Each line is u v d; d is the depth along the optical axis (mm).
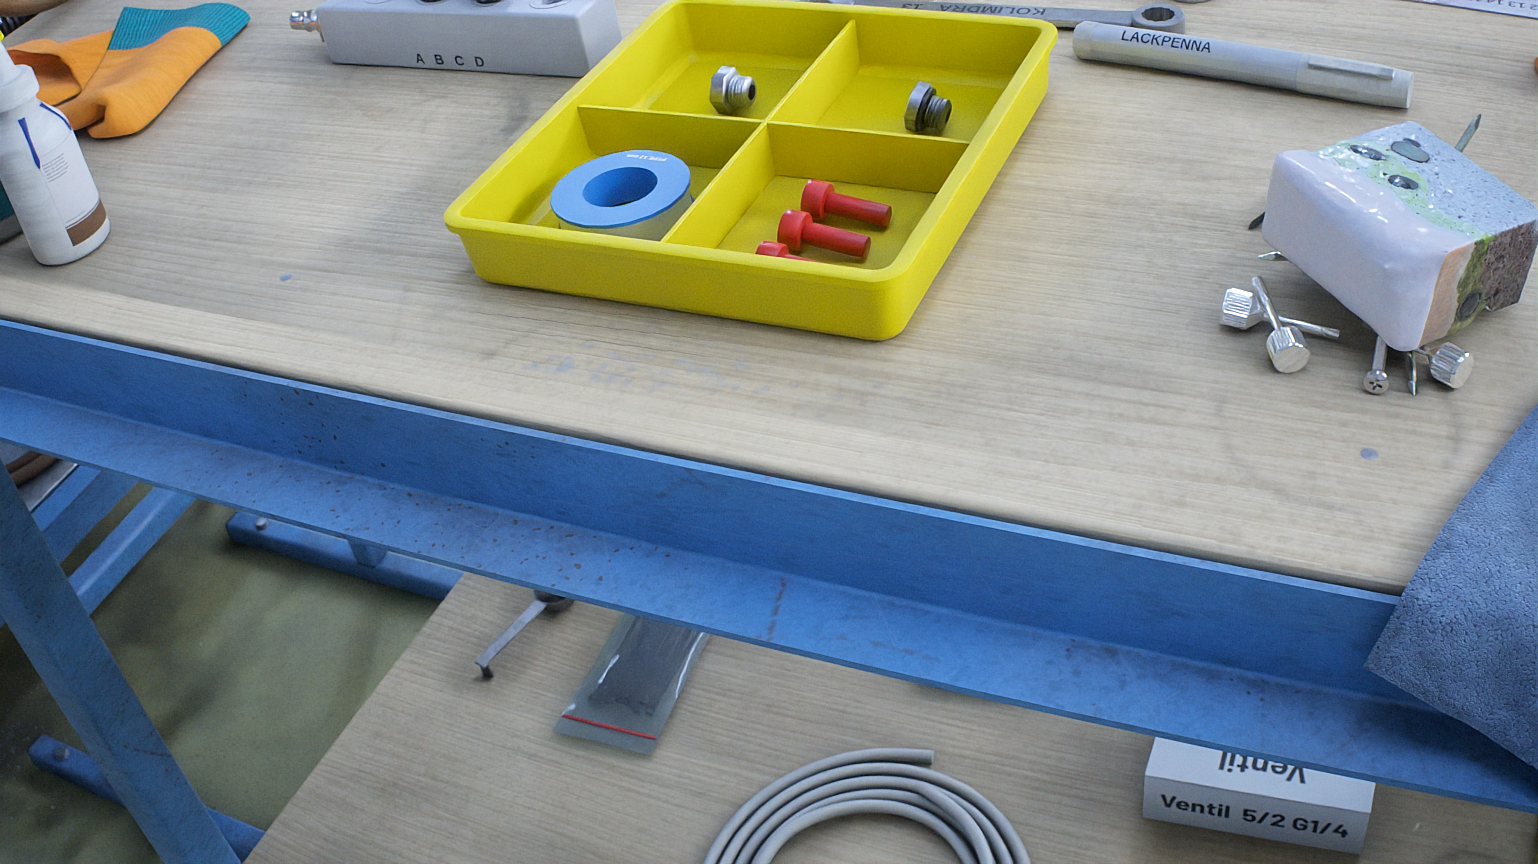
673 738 1220
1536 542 395
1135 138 588
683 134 603
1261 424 453
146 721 1007
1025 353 496
